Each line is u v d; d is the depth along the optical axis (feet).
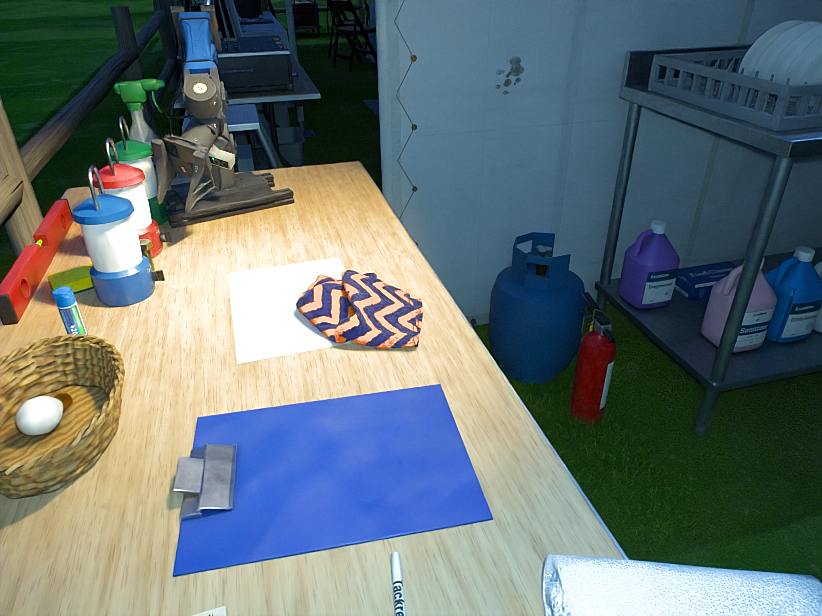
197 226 4.267
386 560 1.915
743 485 5.367
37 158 5.729
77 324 2.915
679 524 5.013
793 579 1.600
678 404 6.326
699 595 1.547
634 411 6.239
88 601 1.805
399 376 2.740
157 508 2.104
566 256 5.935
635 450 5.755
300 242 4.012
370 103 18.802
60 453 2.040
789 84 4.735
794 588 1.563
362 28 23.378
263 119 14.656
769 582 1.584
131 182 3.559
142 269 3.301
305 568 1.893
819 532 4.929
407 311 3.145
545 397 6.449
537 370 6.372
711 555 4.755
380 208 4.524
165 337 3.040
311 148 14.682
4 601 1.808
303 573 1.878
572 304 6.058
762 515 5.083
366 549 1.951
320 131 16.055
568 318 6.068
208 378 2.743
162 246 3.912
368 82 21.929
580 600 1.549
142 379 2.742
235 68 8.338
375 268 3.672
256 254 3.861
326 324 3.030
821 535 4.904
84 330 2.962
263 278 3.574
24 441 2.378
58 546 1.974
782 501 5.208
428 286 3.469
